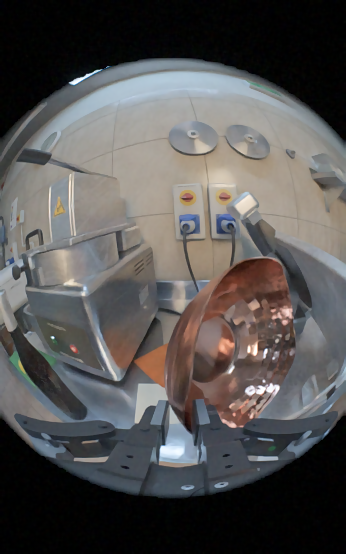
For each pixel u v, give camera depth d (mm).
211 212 588
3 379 533
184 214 609
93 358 310
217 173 578
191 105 426
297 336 341
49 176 685
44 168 663
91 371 343
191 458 135
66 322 292
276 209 575
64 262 270
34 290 292
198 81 240
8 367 860
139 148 583
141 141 567
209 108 418
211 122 468
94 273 314
